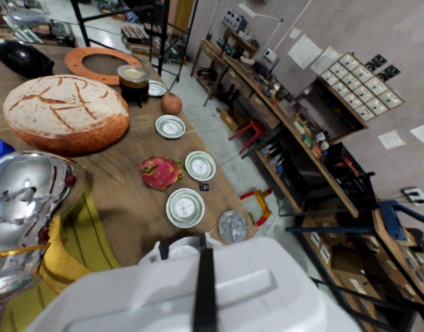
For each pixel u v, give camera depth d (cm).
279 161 139.9
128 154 30.1
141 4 224.0
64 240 15.3
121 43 186.3
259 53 156.0
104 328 5.7
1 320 10.1
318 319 5.0
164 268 9.5
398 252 70.8
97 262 18.7
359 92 87.5
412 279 65.8
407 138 87.8
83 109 21.5
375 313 106.2
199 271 8.2
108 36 181.5
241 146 181.8
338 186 90.9
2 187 11.3
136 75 34.3
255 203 143.9
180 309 6.5
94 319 6.2
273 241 10.8
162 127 37.3
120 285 8.1
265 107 116.2
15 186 11.9
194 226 28.8
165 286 7.9
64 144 20.6
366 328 100.7
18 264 10.6
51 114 18.7
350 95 92.2
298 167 172.4
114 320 6.1
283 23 123.7
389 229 77.3
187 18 287.0
